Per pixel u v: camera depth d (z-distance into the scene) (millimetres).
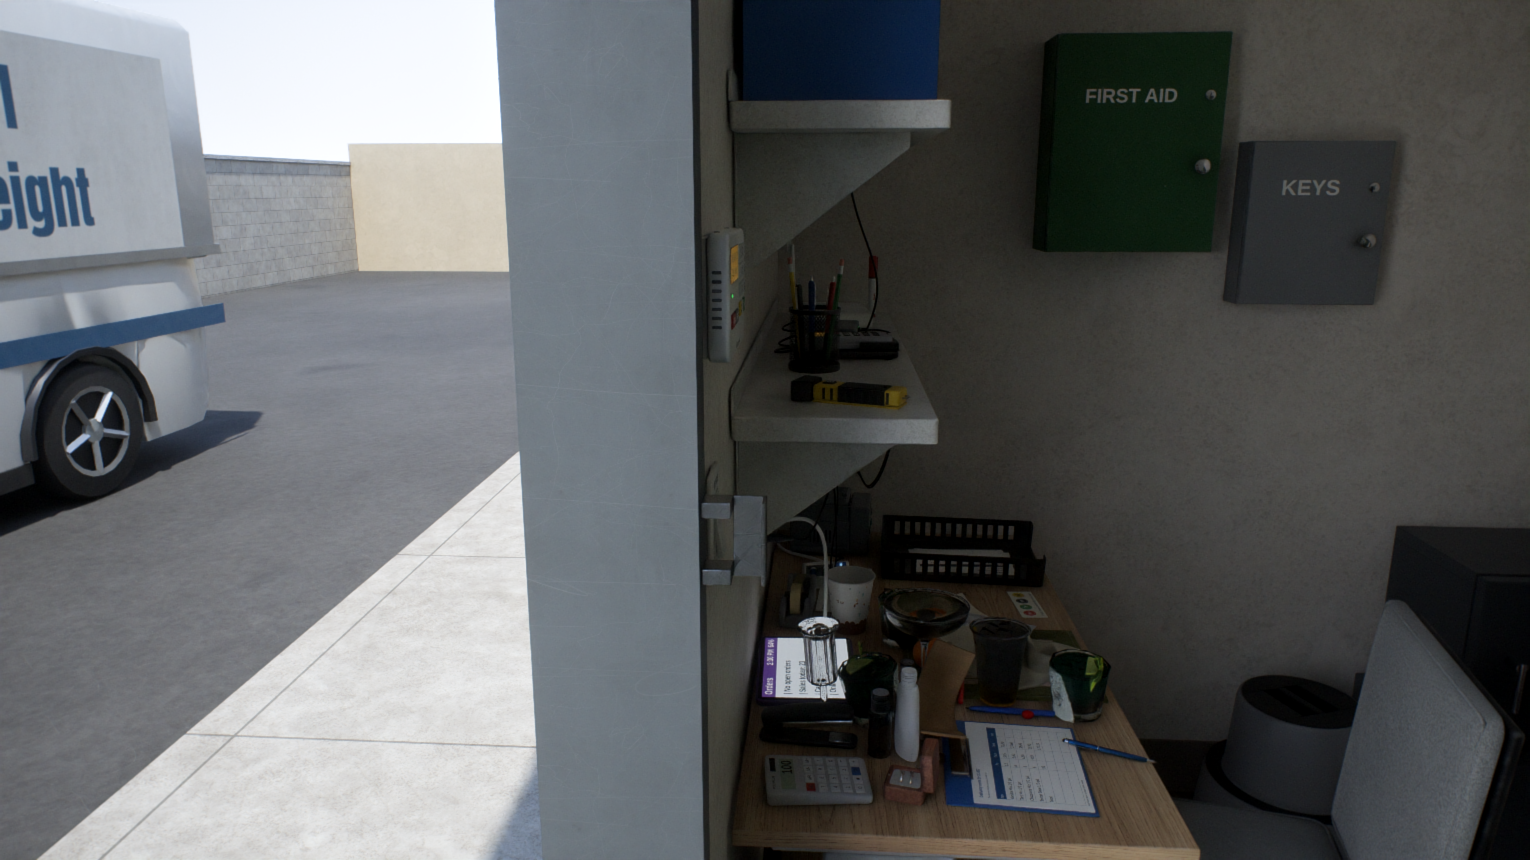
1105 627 2599
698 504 914
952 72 2320
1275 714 2286
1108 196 2212
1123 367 2445
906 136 1266
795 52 1243
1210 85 2146
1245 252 2275
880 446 1359
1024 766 1464
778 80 1251
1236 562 2536
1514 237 2315
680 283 868
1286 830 1772
